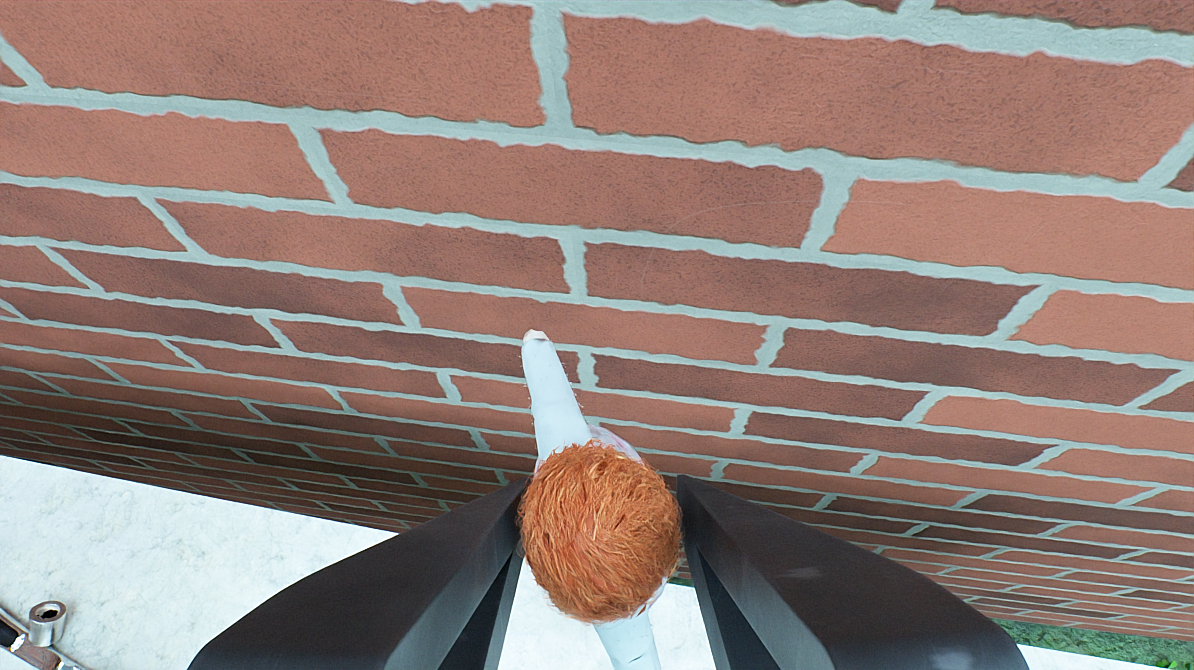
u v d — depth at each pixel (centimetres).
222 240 37.4
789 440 52.9
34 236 39.9
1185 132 22.5
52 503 49.7
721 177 27.6
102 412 73.8
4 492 50.1
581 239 32.8
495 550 11.2
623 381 47.1
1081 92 21.7
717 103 24.3
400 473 79.4
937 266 30.9
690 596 46.1
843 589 8.2
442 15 22.5
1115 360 36.0
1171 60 20.2
